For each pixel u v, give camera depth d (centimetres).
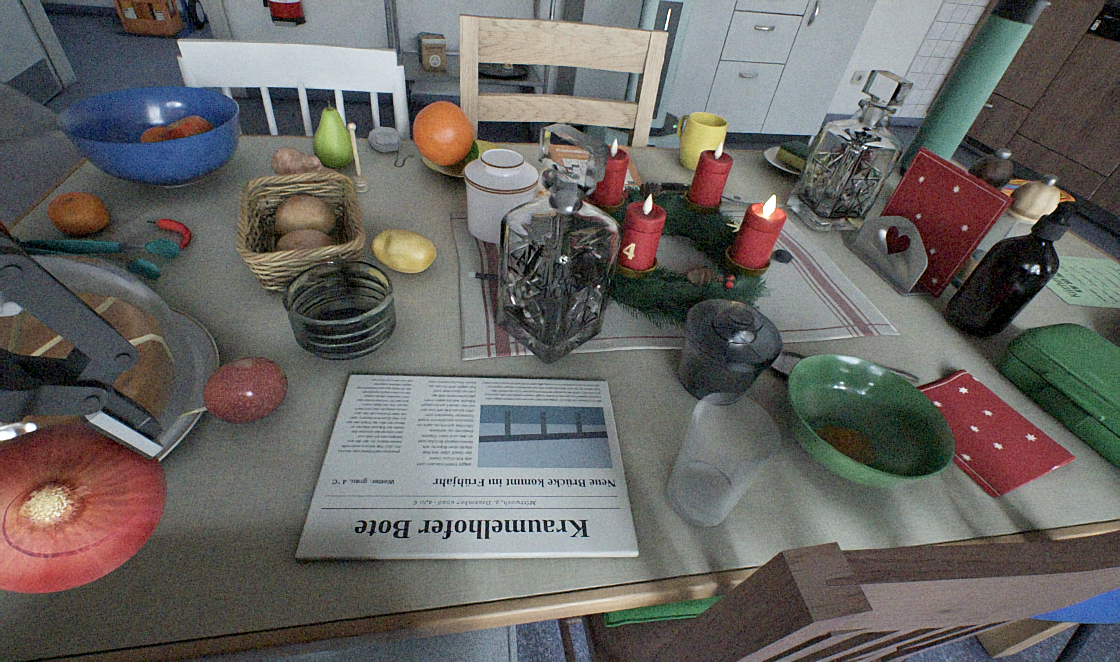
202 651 37.0
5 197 91.6
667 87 242.2
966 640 115.1
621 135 250.0
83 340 18.9
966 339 73.1
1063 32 291.4
